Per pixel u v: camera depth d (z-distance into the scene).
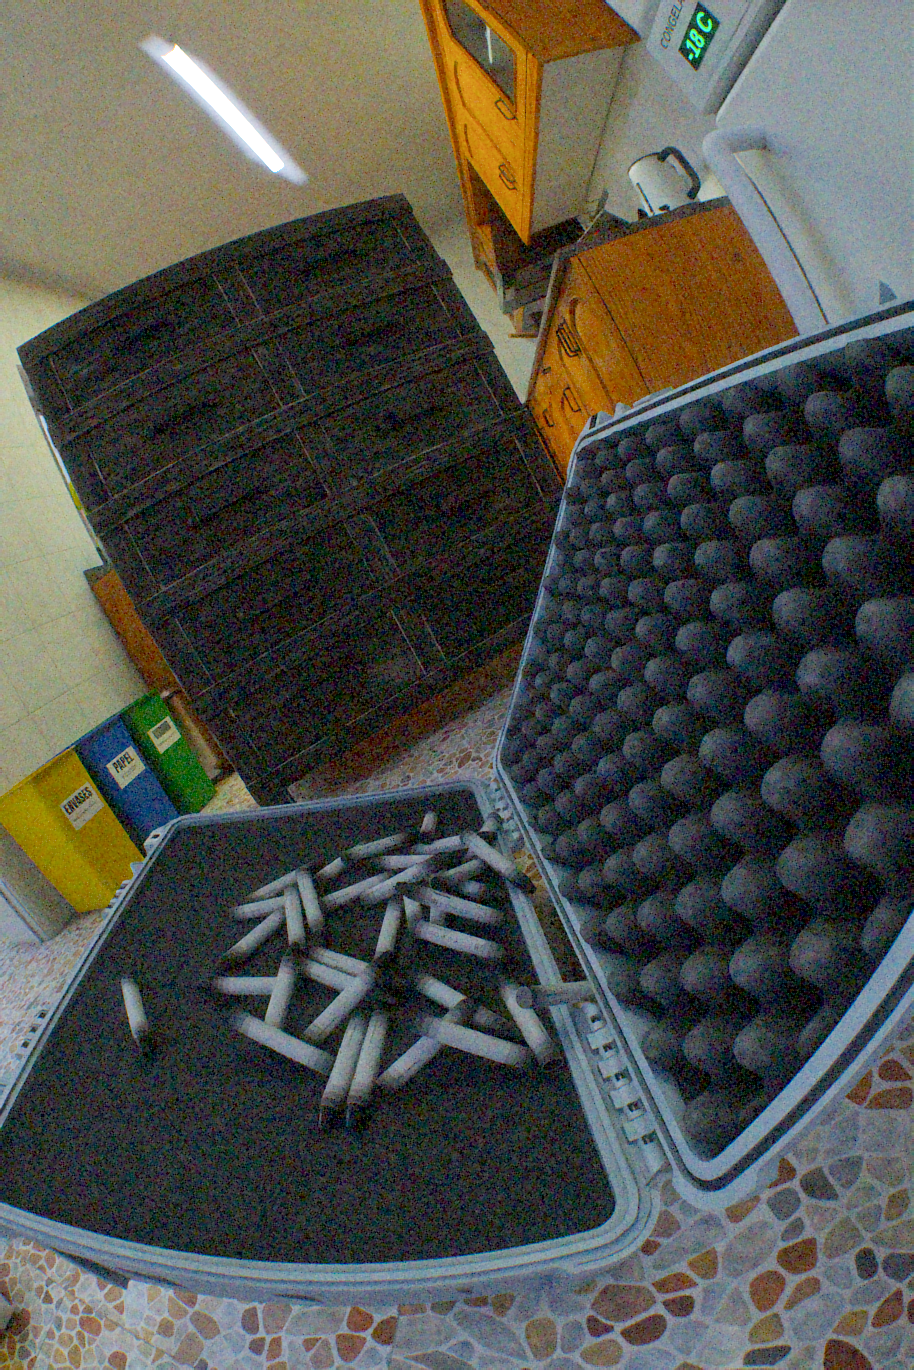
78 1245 0.116
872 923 0.123
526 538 1.139
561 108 1.043
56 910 1.158
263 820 0.592
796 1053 0.143
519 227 1.918
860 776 0.153
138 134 1.282
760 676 0.224
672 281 0.965
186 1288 0.158
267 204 2.302
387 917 0.389
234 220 2.302
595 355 1.268
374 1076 0.249
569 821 0.418
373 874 0.470
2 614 1.344
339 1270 0.133
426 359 1.004
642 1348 0.121
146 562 0.897
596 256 0.969
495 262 2.192
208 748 1.729
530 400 3.247
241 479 0.932
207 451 0.892
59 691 1.482
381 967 0.319
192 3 0.714
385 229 0.940
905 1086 0.196
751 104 0.176
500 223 2.067
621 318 1.018
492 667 1.450
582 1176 0.179
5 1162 0.153
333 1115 0.222
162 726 1.500
